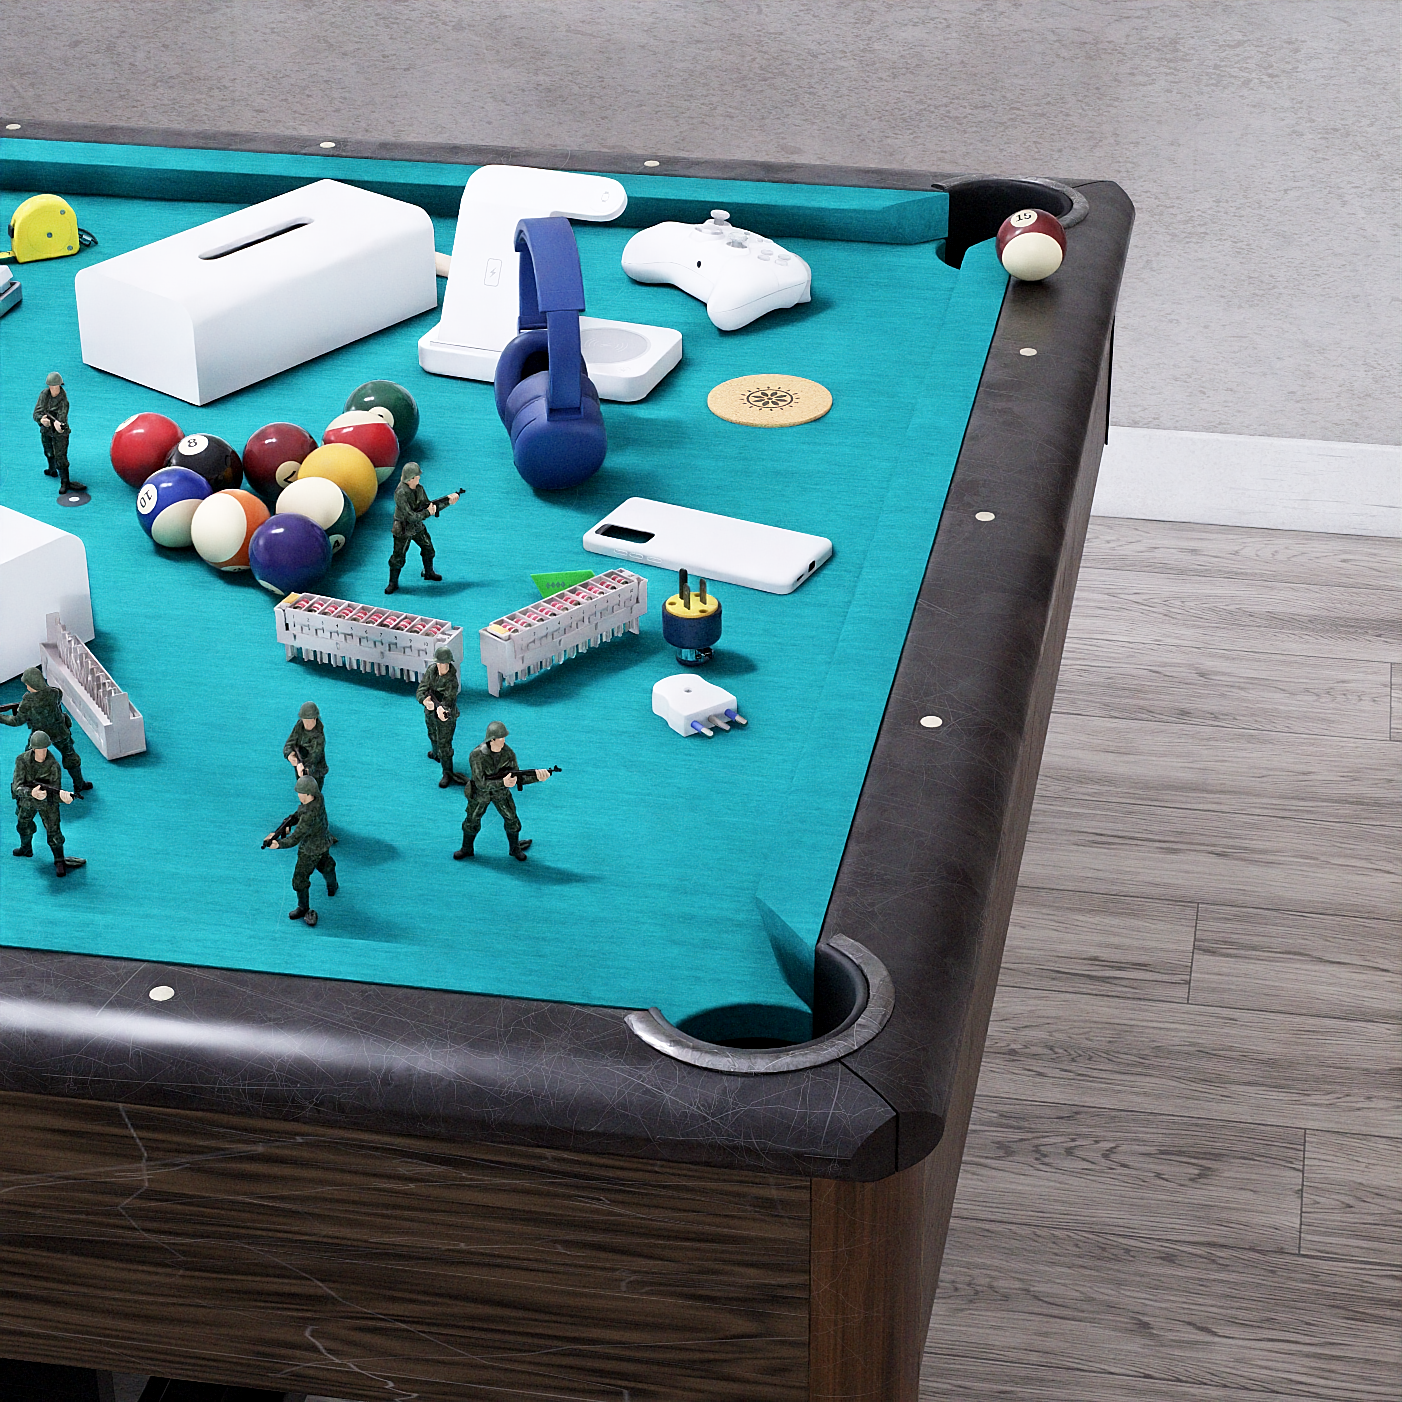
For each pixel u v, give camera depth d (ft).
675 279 8.972
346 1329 5.910
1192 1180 9.567
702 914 6.257
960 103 12.753
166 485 7.531
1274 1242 9.315
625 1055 5.626
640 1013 5.712
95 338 8.501
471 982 5.821
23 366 8.577
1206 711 11.999
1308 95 12.490
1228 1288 9.139
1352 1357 8.883
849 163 12.951
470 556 7.593
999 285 8.669
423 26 13.005
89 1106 5.775
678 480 7.944
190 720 6.927
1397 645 12.435
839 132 12.898
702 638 7.057
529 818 6.569
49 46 13.336
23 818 6.384
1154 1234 9.350
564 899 6.306
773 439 8.149
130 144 9.678
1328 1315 9.036
